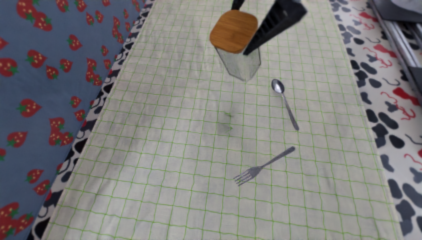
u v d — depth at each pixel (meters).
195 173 0.435
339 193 0.402
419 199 0.390
